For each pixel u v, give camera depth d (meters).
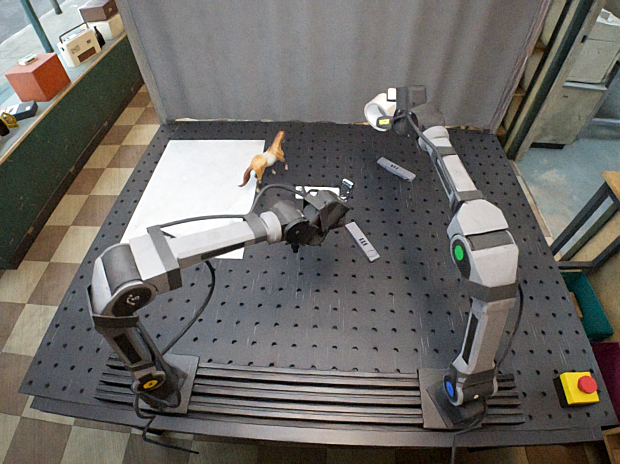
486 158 1.282
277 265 0.973
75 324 0.849
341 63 1.228
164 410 0.690
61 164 2.342
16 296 1.836
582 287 1.663
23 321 1.737
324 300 0.901
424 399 0.706
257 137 1.365
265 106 1.408
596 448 1.331
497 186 1.181
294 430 0.703
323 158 1.290
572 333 0.827
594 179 2.478
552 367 0.773
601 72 2.187
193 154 1.299
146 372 0.581
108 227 1.065
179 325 0.854
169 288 0.464
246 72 1.277
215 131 1.396
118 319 0.440
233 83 1.316
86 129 2.600
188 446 1.384
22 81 2.095
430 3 1.050
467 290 0.508
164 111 1.403
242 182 1.195
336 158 1.287
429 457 1.355
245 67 1.261
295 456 1.367
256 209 1.112
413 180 1.199
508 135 2.594
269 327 0.853
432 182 1.193
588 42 2.034
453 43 1.149
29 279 1.913
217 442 1.398
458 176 0.556
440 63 1.204
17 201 1.960
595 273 1.676
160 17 1.122
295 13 1.103
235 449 1.381
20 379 1.534
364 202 1.131
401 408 0.727
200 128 1.412
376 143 1.343
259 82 1.320
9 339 1.666
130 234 1.046
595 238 1.686
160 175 1.223
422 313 0.875
